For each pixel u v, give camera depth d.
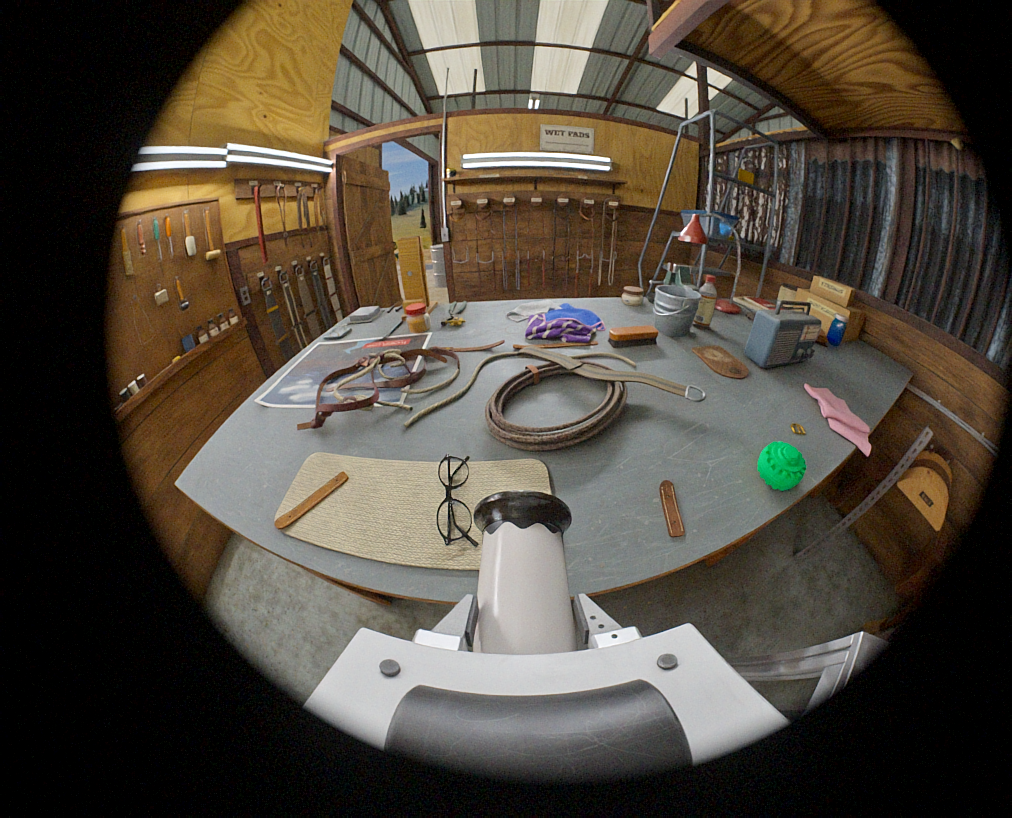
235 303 0.738
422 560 0.189
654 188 2.027
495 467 0.331
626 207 2.072
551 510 0.128
